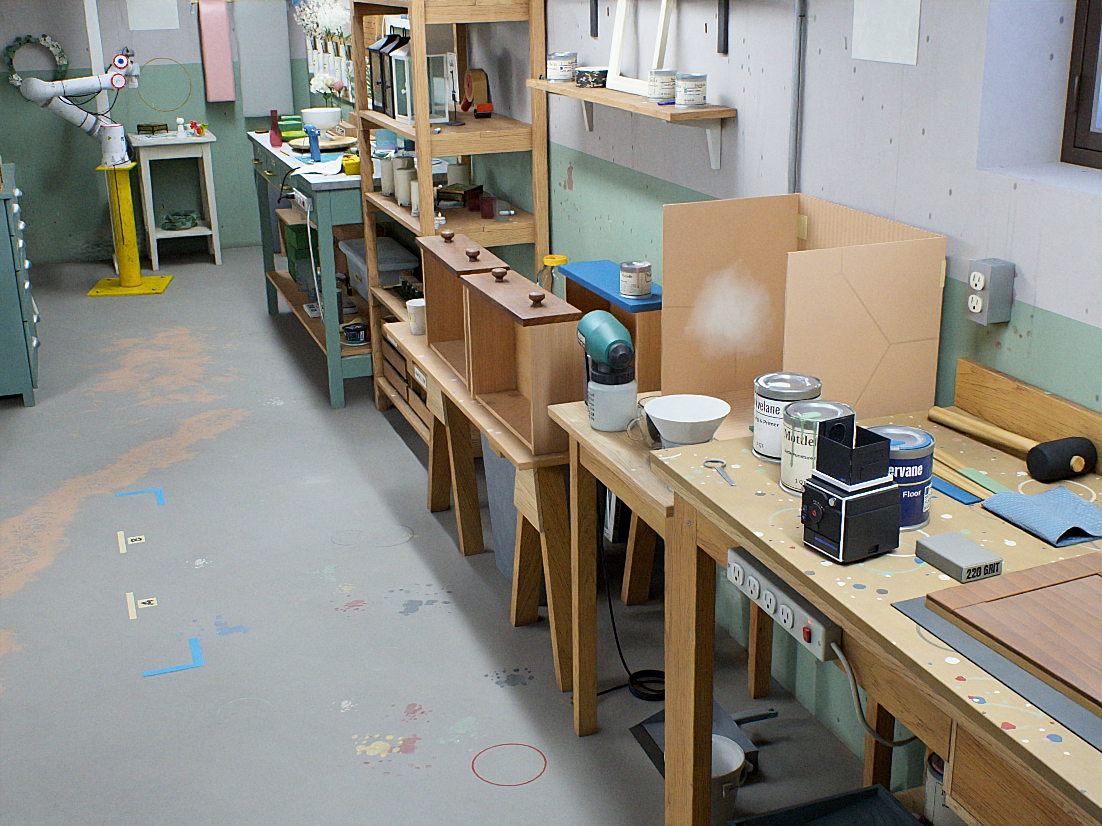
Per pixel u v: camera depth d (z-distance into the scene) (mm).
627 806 2803
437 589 3783
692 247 2765
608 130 3830
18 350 5345
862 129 2620
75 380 5759
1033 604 1642
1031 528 1879
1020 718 1438
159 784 2913
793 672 3187
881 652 1629
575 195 4145
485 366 3402
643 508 2520
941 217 2419
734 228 2785
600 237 3994
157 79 7906
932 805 2364
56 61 7693
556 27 4113
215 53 7833
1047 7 2263
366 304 6018
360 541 4106
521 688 3263
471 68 4996
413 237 6184
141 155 7570
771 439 2154
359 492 4483
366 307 5967
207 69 7845
